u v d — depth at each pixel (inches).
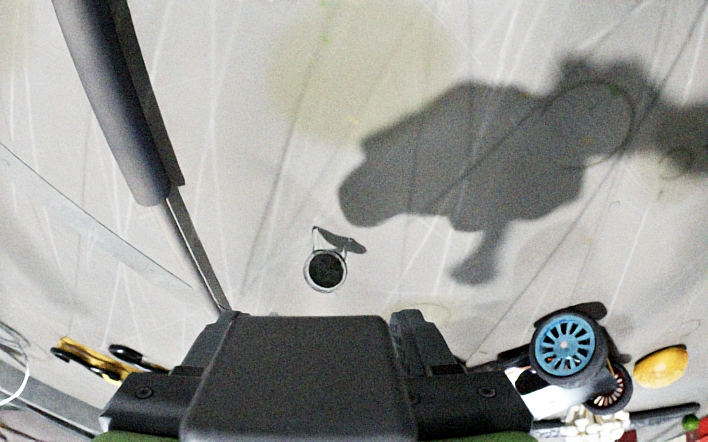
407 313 5.43
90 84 5.82
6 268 13.46
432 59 6.22
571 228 9.05
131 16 5.80
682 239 9.03
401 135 7.48
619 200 8.20
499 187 8.27
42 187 9.27
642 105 6.29
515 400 3.10
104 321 15.96
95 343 18.67
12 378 29.51
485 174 8.03
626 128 6.74
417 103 6.91
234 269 11.45
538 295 11.46
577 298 11.51
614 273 10.40
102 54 5.58
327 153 7.95
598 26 5.35
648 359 14.82
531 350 11.89
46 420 75.13
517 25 5.59
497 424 2.85
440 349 4.46
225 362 2.33
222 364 2.31
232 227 9.96
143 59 6.45
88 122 7.58
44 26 5.80
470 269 10.60
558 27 5.50
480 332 13.49
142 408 2.93
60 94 7.01
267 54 6.37
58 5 4.71
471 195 8.52
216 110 7.29
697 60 5.34
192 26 5.98
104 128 6.59
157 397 3.10
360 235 9.82
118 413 2.81
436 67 6.34
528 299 11.66
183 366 3.94
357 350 2.52
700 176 7.32
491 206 8.72
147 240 10.73
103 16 5.27
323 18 5.82
